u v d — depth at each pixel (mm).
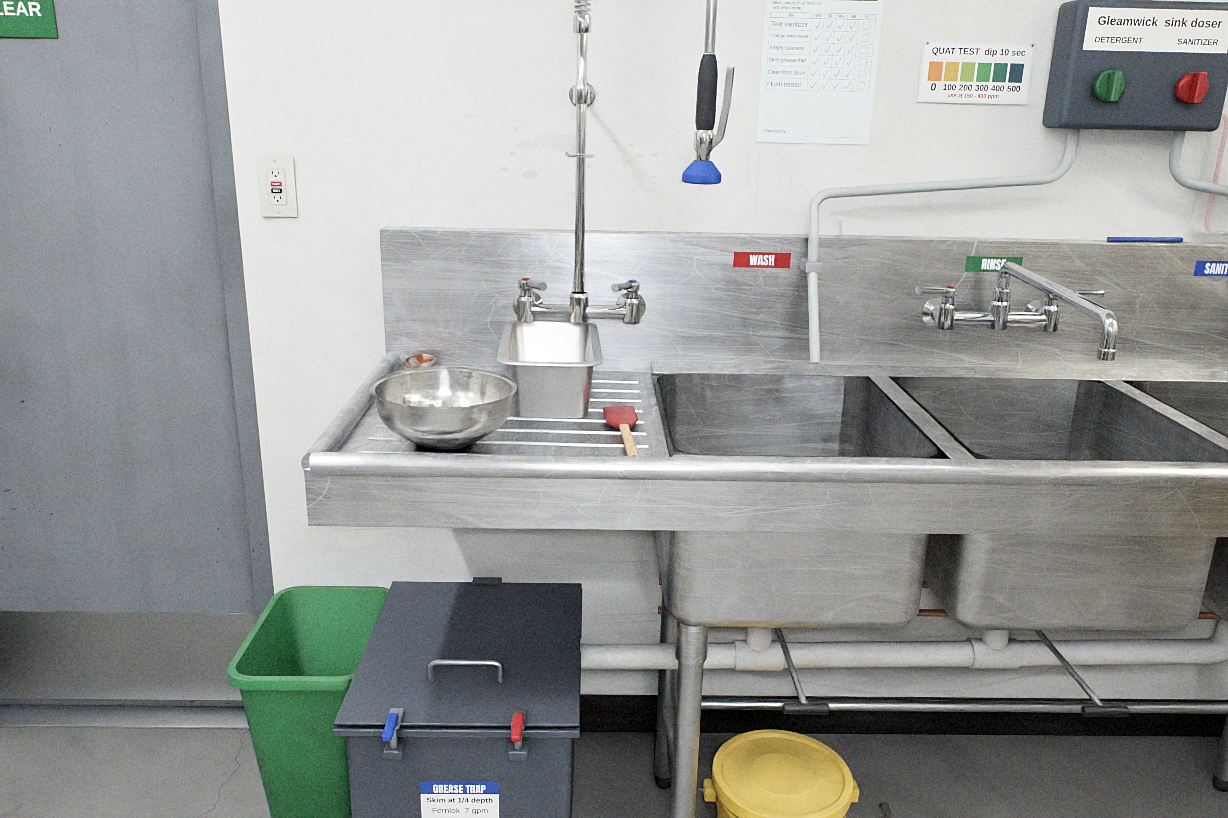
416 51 1792
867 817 1999
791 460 1382
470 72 1804
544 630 1850
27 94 1866
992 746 2230
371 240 1896
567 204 1882
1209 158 1876
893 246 1868
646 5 1774
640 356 1926
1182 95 1742
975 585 1507
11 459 2093
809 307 1821
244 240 1892
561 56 1799
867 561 1487
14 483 2110
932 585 1618
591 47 1795
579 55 1692
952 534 1533
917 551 1487
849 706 2019
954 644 1848
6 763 2101
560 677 1701
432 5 1768
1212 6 1714
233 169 1850
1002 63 1812
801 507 1403
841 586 1499
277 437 2017
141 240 1955
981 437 1900
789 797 1698
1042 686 2235
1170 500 1410
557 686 1675
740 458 1385
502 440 1521
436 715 1589
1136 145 1866
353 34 1781
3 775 2064
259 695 1786
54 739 2181
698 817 1988
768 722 2247
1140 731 2273
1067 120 1768
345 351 1963
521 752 1564
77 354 2025
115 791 2024
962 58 1808
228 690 2277
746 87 1821
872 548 1480
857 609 1512
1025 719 2257
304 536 2087
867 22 1788
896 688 2230
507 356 1634
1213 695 2251
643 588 2140
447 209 1880
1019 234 1915
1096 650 1842
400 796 1626
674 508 1400
